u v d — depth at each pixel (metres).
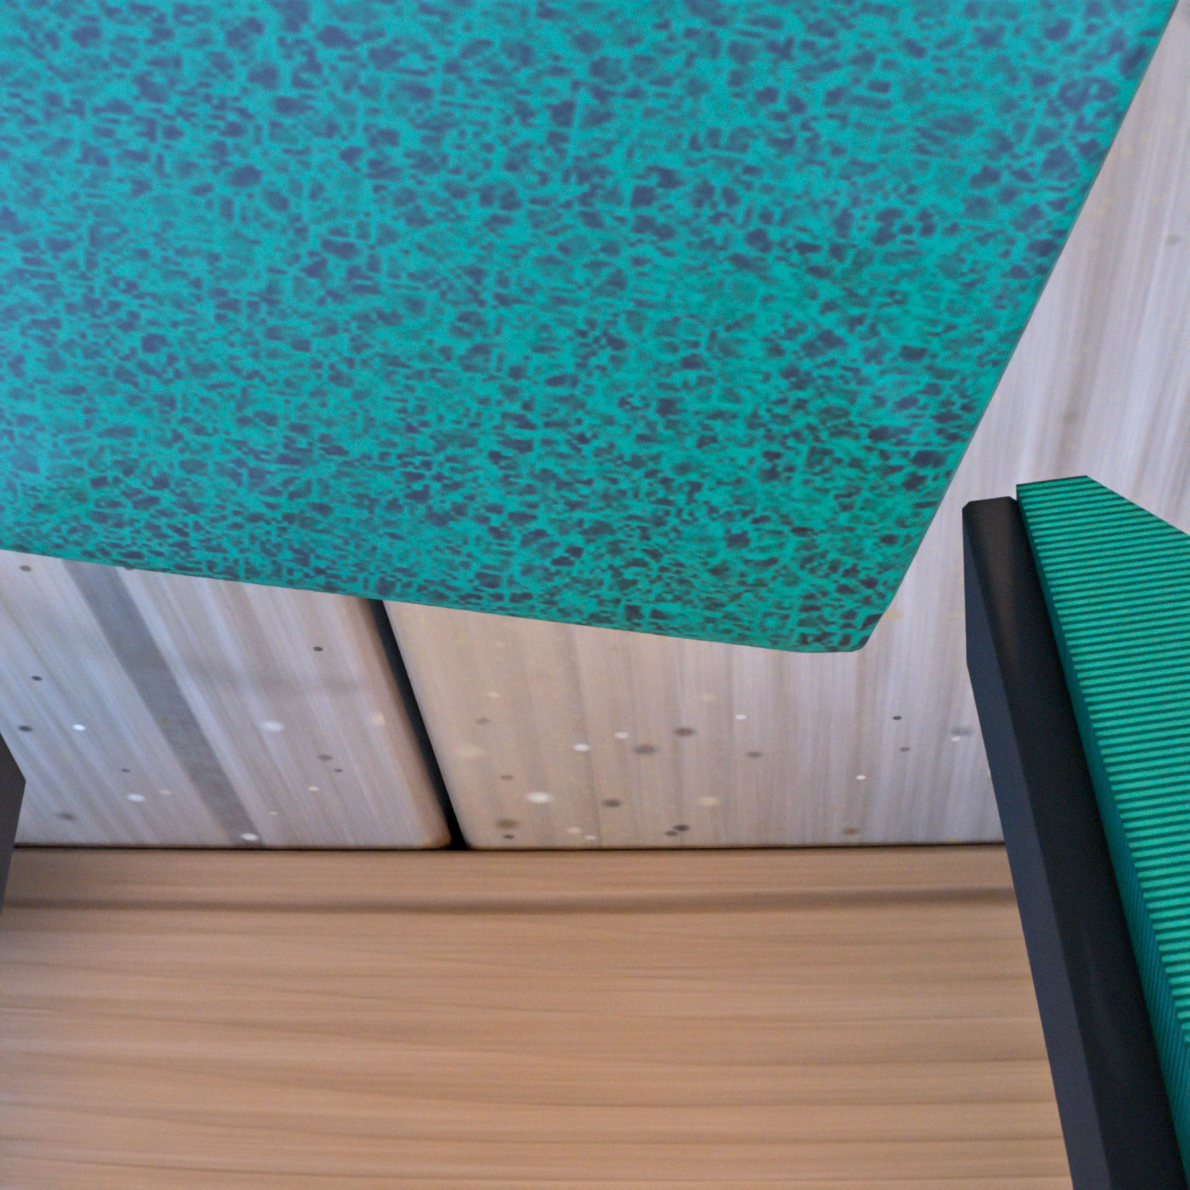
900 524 0.135
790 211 0.110
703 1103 0.245
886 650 0.218
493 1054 0.250
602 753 0.241
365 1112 0.248
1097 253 0.160
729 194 0.109
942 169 0.106
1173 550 0.065
